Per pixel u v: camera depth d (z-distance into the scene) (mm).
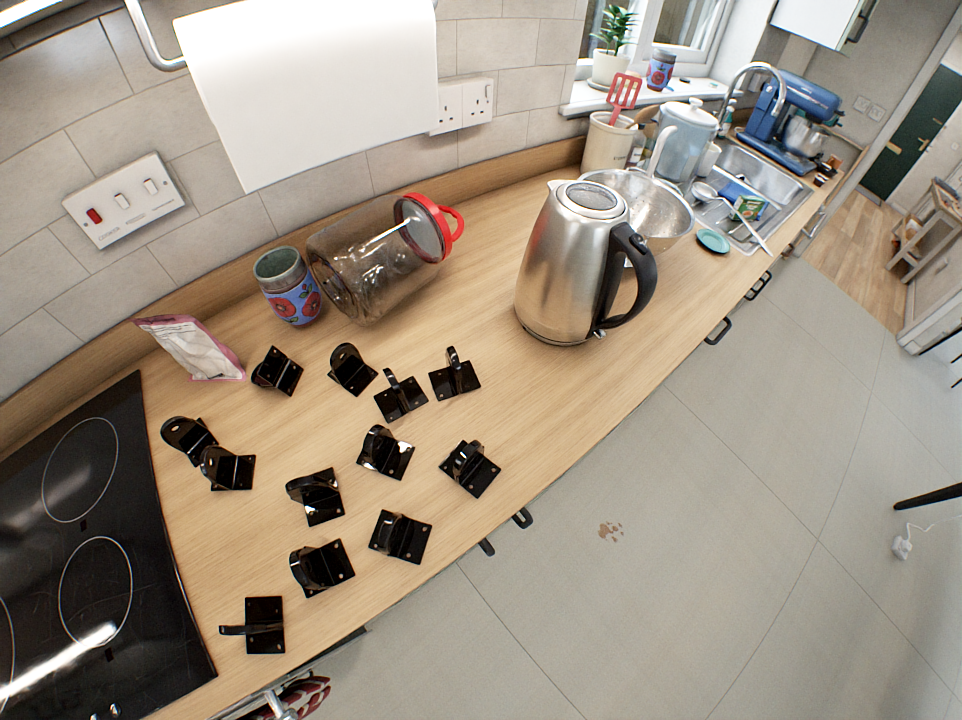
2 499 301
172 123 331
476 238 701
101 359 432
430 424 469
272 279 439
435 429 466
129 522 336
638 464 1349
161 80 288
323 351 525
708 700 834
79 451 375
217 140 387
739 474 1327
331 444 442
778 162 1192
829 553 1108
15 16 76
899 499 1225
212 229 467
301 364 509
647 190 685
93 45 209
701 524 1207
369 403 481
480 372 521
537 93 688
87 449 379
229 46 191
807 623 954
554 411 491
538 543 1164
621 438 1412
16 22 118
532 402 497
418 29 270
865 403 1562
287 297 471
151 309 458
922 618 880
